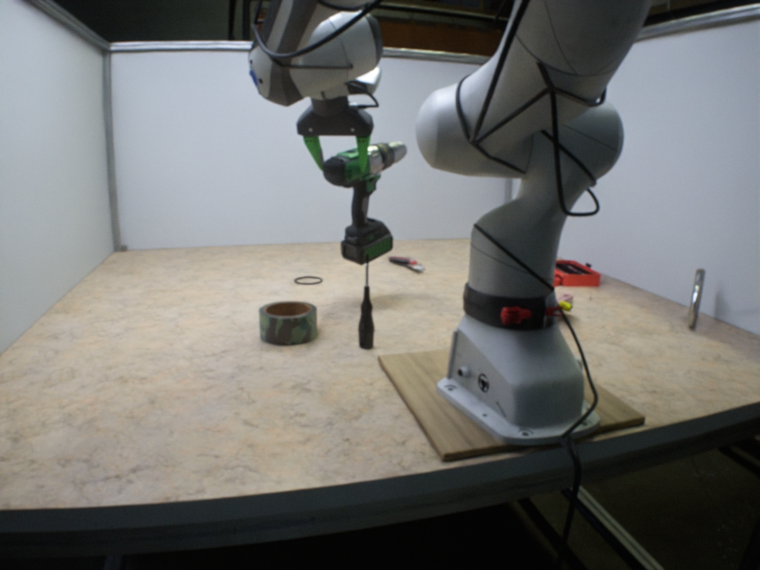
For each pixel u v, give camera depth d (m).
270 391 0.687
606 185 1.351
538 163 0.575
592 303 1.112
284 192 1.677
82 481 0.472
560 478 0.594
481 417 0.592
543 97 0.450
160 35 3.996
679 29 1.024
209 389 0.686
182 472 0.502
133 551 0.471
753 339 0.890
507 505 1.736
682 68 1.042
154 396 0.658
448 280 1.285
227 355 0.801
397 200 1.782
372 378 0.735
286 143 1.637
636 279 1.259
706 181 1.016
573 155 0.561
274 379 0.724
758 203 0.891
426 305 1.079
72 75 1.137
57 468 0.488
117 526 0.449
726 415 0.634
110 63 1.427
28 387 0.657
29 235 0.901
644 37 1.142
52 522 0.431
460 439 0.562
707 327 0.959
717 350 0.839
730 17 0.872
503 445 0.552
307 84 0.639
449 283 1.257
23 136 0.865
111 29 3.864
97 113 1.374
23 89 0.853
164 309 1.016
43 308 0.960
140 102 1.487
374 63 0.668
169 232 1.614
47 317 0.945
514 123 0.502
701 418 0.619
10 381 0.670
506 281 0.606
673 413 0.628
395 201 1.781
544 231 0.589
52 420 0.579
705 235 1.032
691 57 1.012
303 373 0.746
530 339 0.596
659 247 1.173
